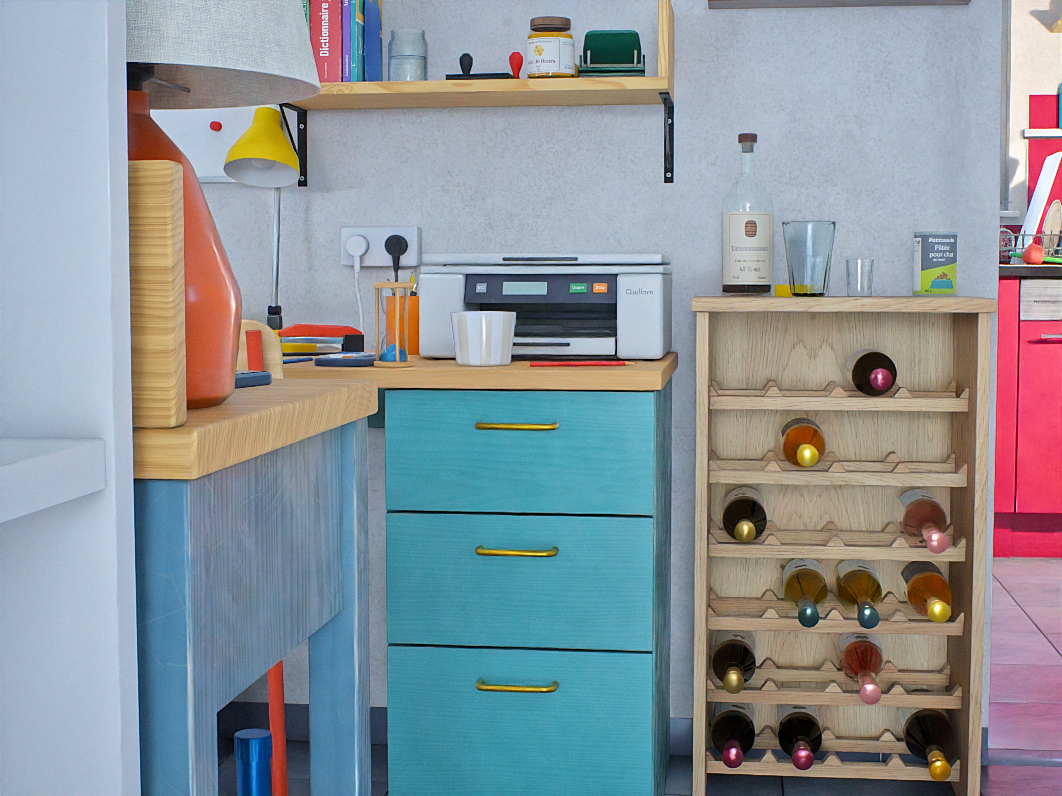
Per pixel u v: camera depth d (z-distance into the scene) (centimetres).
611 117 283.3
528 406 230.3
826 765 264.0
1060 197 531.7
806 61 278.1
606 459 229.4
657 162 282.8
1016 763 283.5
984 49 273.9
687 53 280.7
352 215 290.8
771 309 250.0
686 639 288.3
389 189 289.5
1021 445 481.5
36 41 68.3
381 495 293.9
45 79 68.4
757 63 279.2
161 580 75.2
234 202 293.5
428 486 233.2
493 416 231.1
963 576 260.4
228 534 83.6
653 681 232.8
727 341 281.3
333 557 105.3
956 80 274.9
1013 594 436.4
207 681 77.4
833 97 277.9
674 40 280.8
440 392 231.9
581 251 285.7
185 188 85.3
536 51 262.6
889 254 278.6
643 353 248.6
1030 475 481.8
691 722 288.5
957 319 270.8
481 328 234.0
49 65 68.3
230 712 300.0
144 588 75.3
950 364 276.5
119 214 69.5
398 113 288.3
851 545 261.7
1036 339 478.6
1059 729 304.8
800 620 252.7
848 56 277.1
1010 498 483.1
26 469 61.5
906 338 277.1
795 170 279.7
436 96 269.3
